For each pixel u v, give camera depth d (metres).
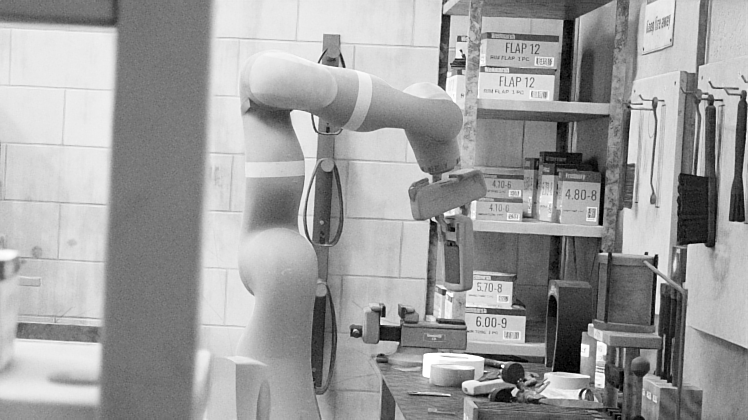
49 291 6.174
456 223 4.044
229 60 6.112
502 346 5.120
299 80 3.814
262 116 3.920
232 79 6.114
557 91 6.057
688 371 4.277
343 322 6.124
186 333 0.777
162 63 0.773
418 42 6.076
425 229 6.098
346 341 6.126
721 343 3.989
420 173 6.092
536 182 5.762
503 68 5.181
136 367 0.779
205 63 0.773
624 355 3.469
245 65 3.915
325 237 6.087
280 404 3.852
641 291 3.424
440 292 5.812
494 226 5.109
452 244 4.070
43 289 6.175
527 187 5.848
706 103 4.079
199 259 0.778
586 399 4.038
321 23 6.091
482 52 5.213
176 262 0.776
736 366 3.856
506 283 5.316
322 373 6.134
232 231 6.133
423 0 6.070
